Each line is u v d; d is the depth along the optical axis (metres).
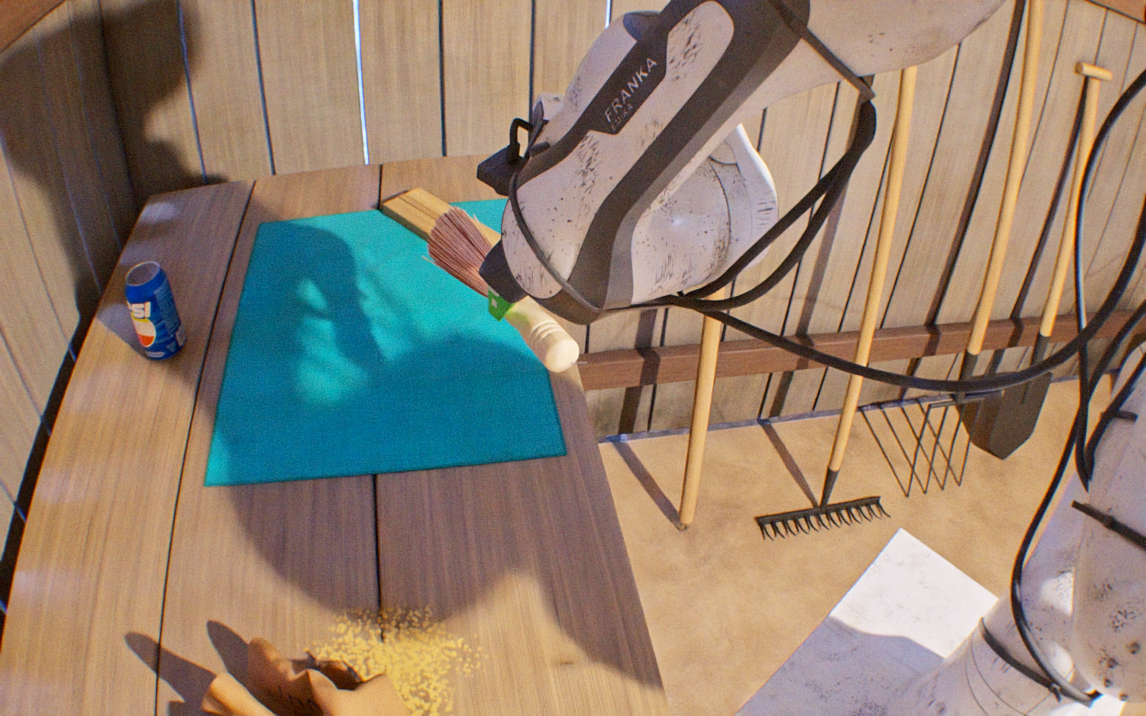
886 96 1.419
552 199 0.414
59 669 0.575
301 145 1.290
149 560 0.686
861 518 1.841
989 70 1.397
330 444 0.817
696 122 0.340
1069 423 2.109
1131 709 1.360
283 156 1.296
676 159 0.357
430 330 0.959
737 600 1.668
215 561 0.696
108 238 1.143
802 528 1.795
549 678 0.637
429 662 0.641
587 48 1.272
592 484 0.798
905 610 0.656
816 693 0.597
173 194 1.208
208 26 1.092
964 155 1.546
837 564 1.740
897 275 1.768
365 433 0.831
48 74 0.850
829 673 0.611
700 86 0.330
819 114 1.431
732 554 1.760
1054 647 0.380
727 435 2.034
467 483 0.791
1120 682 0.260
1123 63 1.401
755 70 0.313
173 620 0.641
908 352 1.890
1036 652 0.383
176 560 0.691
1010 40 1.348
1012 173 1.437
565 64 1.286
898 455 1.998
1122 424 0.344
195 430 0.820
